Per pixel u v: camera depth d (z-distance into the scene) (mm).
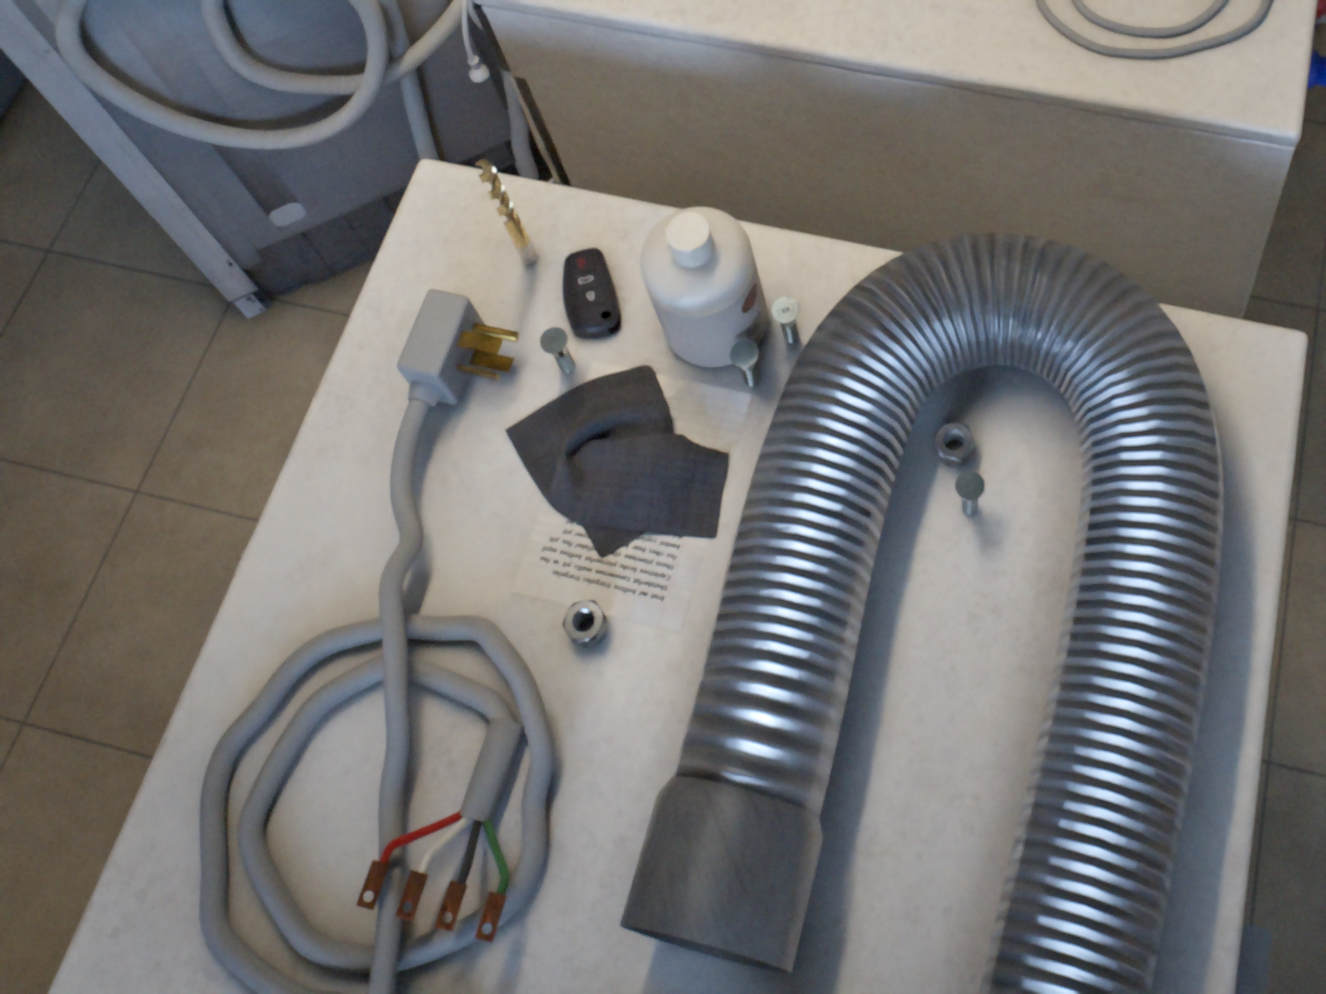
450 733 1109
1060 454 1196
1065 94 1358
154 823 1086
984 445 1202
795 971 1024
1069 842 972
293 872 1066
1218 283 1564
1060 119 1387
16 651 2125
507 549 1175
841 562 1075
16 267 2427
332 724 1115
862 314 1161
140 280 2407
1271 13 1390
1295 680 2042
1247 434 1198
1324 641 2065
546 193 1330
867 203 1598
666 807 995
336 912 1053
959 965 1022
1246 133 1338
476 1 1454
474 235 1312
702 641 1135
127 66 1862
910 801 1074
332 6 1948
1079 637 1049
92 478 2247
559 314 1272
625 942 1037
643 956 1032
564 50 1489
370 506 1196
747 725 1008
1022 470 1190
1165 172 1419
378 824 1080
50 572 2179
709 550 1168
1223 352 1233
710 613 1145
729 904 952
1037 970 935
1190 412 1115
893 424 1135
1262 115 1335
